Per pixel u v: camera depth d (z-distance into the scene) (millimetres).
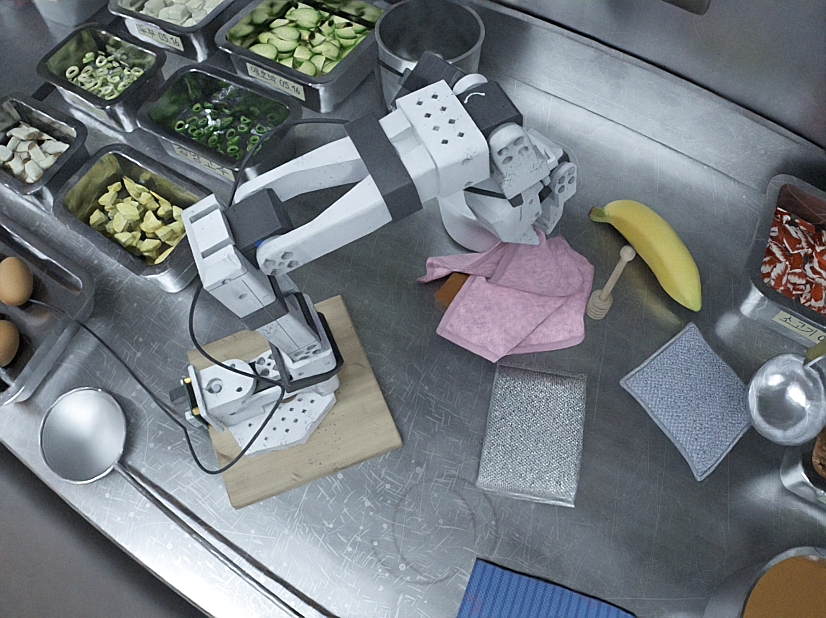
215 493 518
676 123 647
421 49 682
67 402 544
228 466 446
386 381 563
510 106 322
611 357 569
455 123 316
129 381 565
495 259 532
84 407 547
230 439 526
